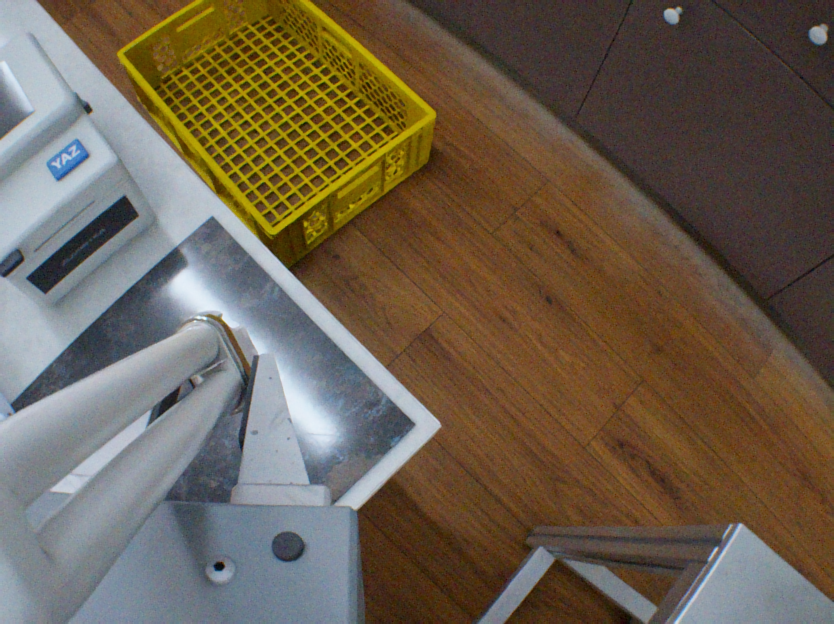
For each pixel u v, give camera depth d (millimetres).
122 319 486
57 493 121
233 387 173
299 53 1459
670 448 1236
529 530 1173
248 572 112
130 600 105
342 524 122
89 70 559
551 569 1153
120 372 112
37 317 483
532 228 1358
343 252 1314
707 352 1303
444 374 1253
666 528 621
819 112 851
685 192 1252
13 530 60
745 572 466
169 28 1286
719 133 1065
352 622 106
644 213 1390
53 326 482
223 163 1350
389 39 1487
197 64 1427
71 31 1458
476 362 1264
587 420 1243
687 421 1255
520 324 1293
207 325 179
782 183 1020
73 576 67
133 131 540
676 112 1114
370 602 1115
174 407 138
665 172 1258
